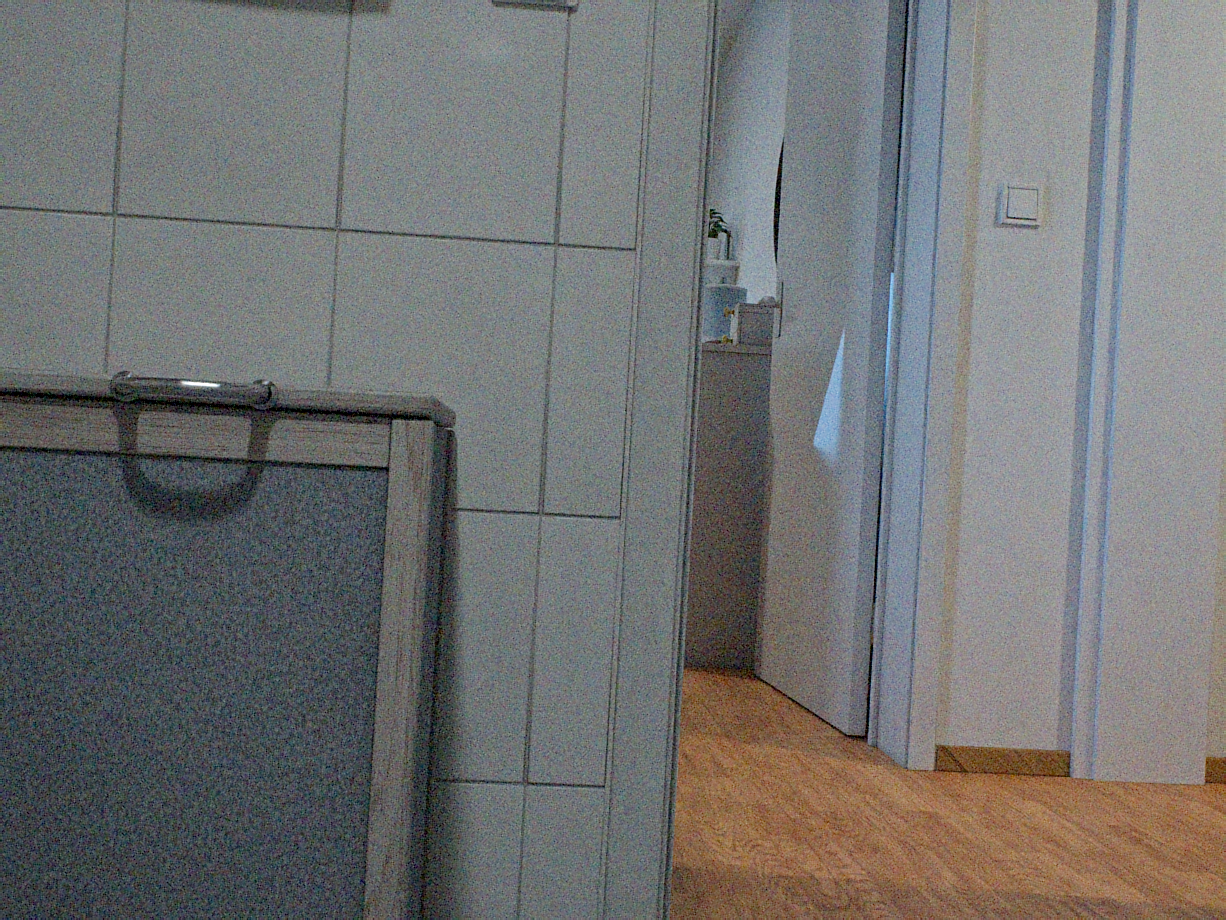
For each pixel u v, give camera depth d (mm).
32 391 930
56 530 939
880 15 3058
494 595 1306
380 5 1299
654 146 1308
